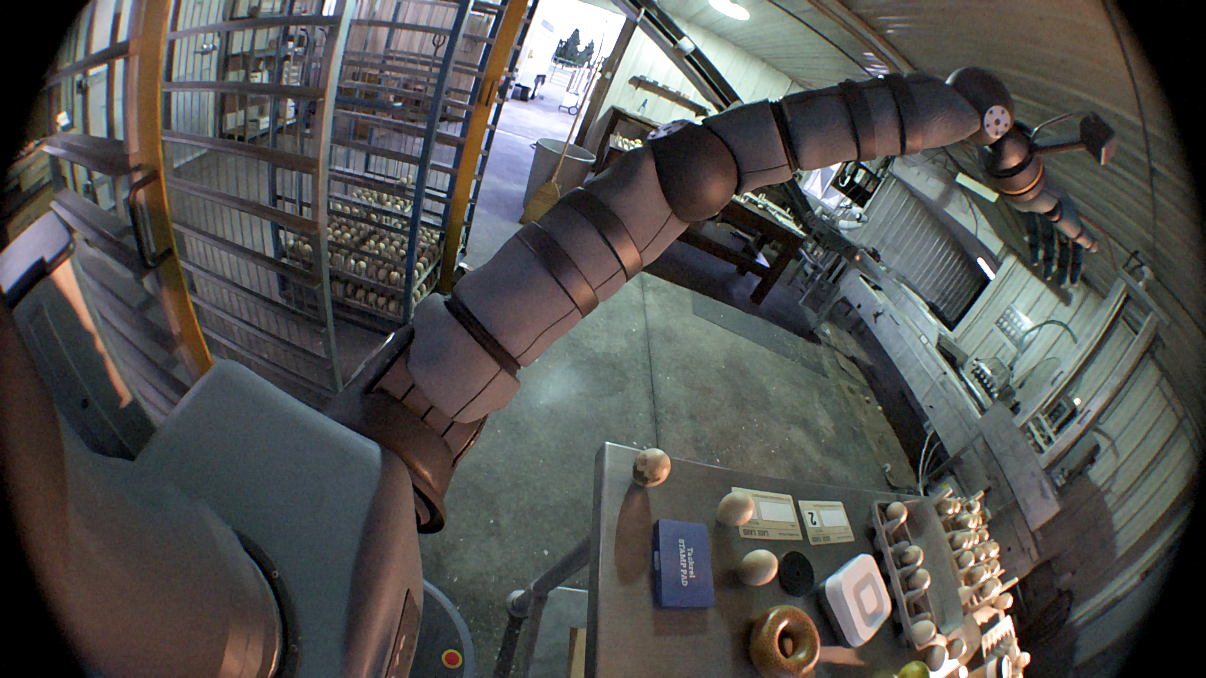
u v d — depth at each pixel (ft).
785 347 9.615
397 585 0.378
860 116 0.605
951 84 0.484
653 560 1.239
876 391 10.288
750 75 13.280
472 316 0.742
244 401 0.413
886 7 3.484
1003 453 3.829
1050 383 3.443
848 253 11.447
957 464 5.113
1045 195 0.461
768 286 10.572
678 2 9.848
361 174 4.089
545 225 0.770
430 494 0.583
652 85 14.009
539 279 0.745
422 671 1.871
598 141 15.773
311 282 2.057
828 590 1.226
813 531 1.577
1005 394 5.234
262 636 0.175
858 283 9.513
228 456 0.346
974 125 0.467
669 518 1.403
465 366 0.699
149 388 1.237
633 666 0.910
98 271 0.724
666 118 14.891
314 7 7.548
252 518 0.314
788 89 13.333
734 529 1.458
